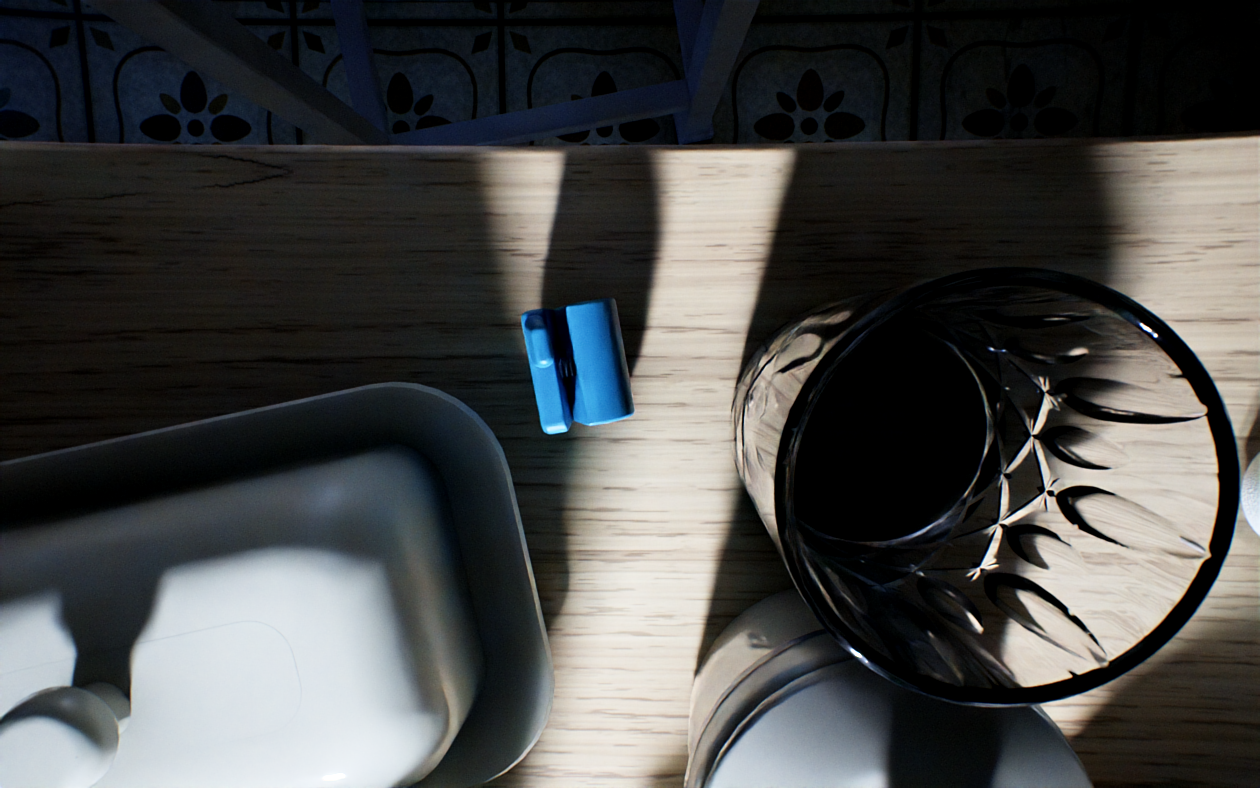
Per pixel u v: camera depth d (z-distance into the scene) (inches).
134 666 7.95
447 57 38.42
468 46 38.36
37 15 38.58
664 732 10.43
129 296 10.04
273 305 10.03
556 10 38.16
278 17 38.39
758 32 38.10
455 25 38.29
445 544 9.43
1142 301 9.86
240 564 7.87
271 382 10.11
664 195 9.84
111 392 10.15
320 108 24.01
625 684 10.39
